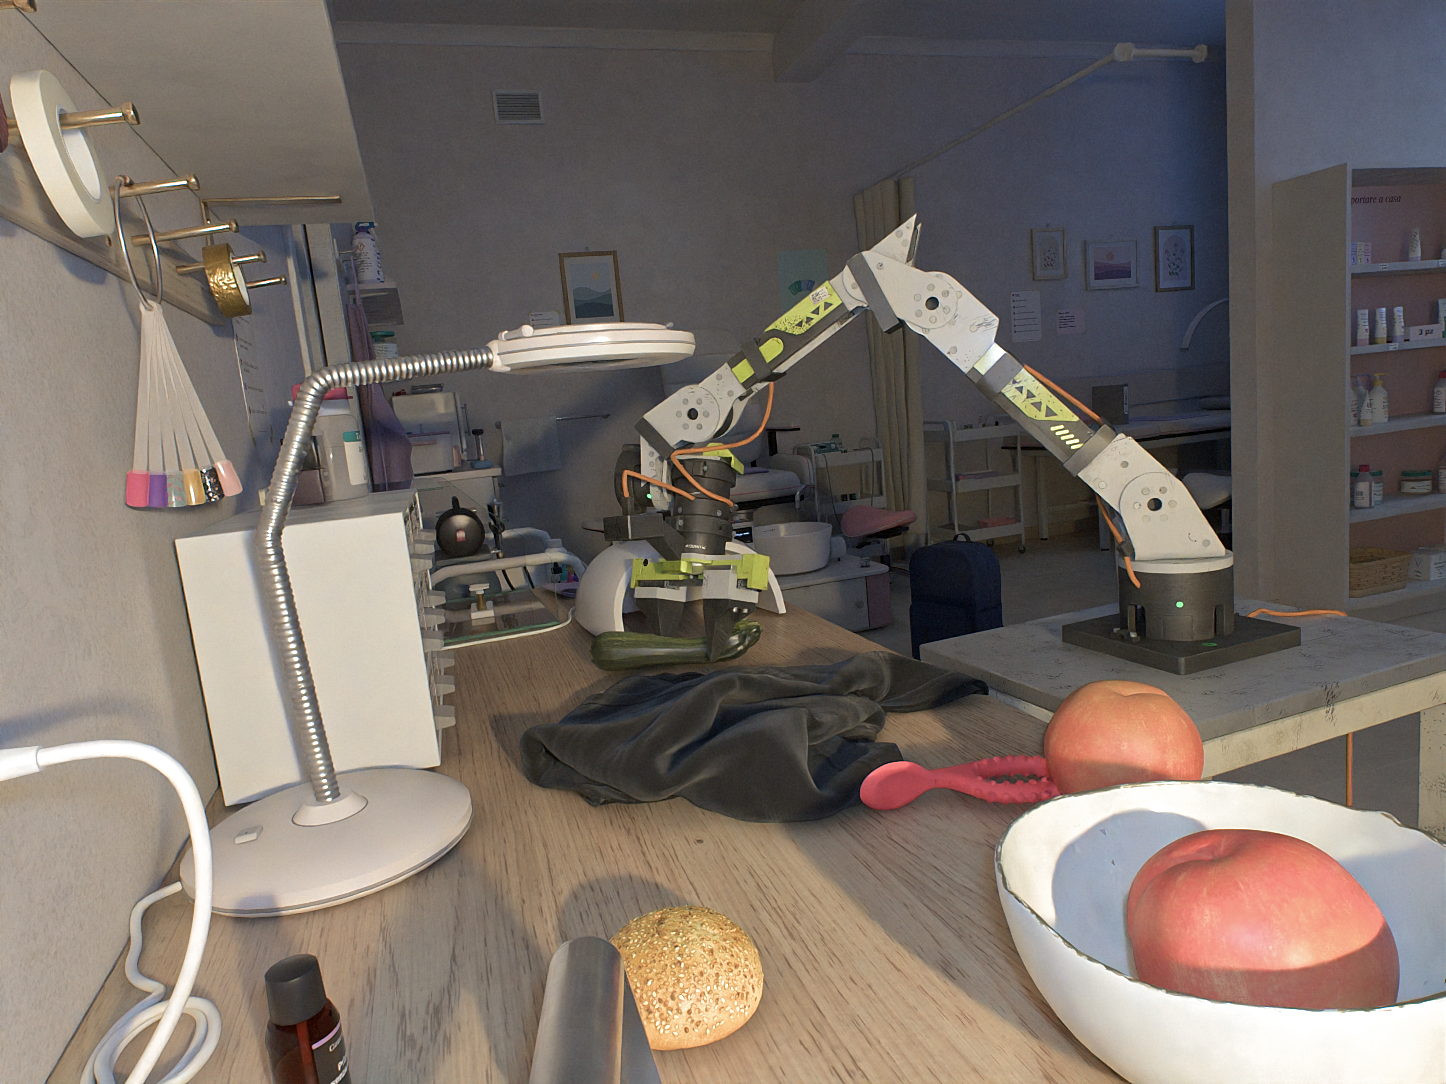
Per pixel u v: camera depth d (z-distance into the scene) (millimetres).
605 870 524
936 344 831
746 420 4759
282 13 575
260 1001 432
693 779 563
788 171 4994
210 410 886
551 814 605
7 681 412
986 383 819
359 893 513
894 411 5023
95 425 569
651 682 810
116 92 672
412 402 4071
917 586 3371
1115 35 5332
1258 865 309
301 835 550
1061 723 520
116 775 522
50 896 423
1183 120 5745
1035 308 5569
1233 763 676
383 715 685
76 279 573
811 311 851
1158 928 314
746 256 4976
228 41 607
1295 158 3301
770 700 655
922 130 5209
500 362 618
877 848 518
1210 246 5919
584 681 903
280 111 742
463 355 606
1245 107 3253
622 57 4658
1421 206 3495
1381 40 3361
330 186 974
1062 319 5637
